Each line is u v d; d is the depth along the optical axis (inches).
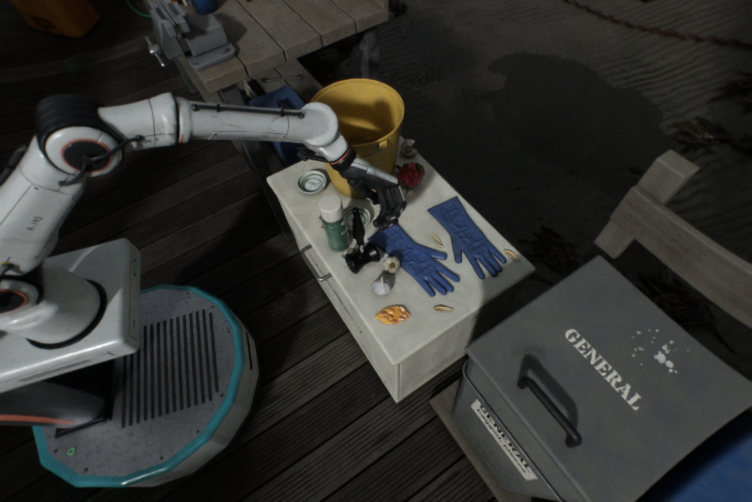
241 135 28.97
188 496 51.40
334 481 51.63
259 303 65.33
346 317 56.79
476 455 51.06
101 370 48.35
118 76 99.75
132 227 74.67
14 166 25.07
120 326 34.80
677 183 28.11
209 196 77.79
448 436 53.79
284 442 54.30
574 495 28.12
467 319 43.21
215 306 53.98
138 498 51.63
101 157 23.90
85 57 104.20
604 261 34.48
